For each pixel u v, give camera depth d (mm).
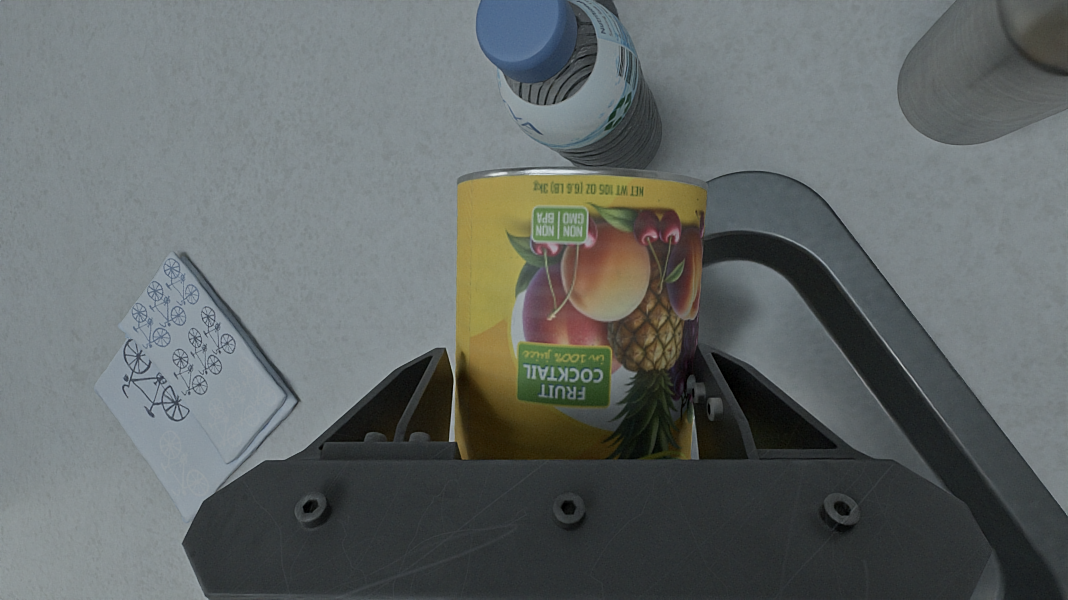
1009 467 293
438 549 75
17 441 625
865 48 331
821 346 352
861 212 339
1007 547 317
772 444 139
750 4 348
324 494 82
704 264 369
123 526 581
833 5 334
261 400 482
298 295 481
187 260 513
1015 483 293
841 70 336
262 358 491
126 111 526
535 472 83
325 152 459
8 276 604
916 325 301
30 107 569
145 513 568
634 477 82
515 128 405
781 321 358
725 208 327
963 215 323
